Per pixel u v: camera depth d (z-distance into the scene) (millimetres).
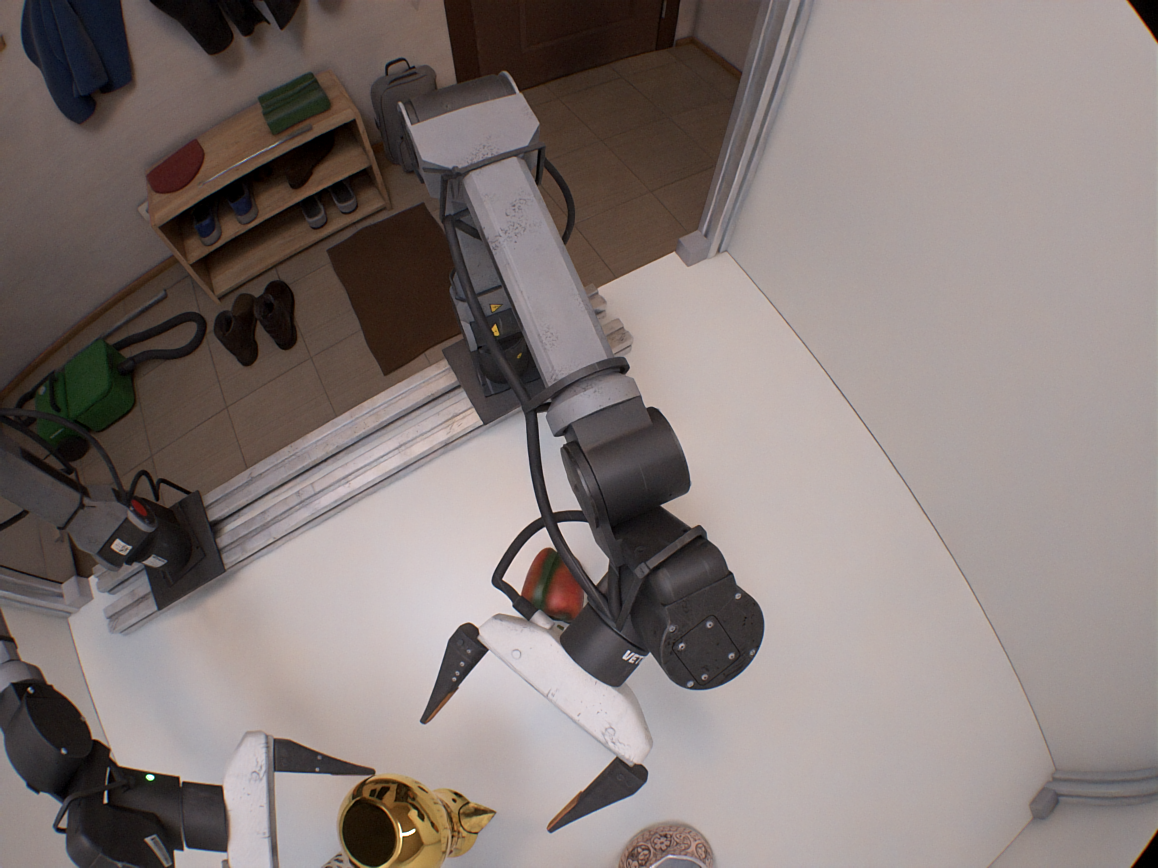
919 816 582
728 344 827
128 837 205
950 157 436
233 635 677
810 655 672
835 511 738
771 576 709
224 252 1870
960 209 459
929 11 350
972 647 664
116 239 1652
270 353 1769
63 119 1127
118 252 1702
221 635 676
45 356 1770
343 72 1695
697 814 605
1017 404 502
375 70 1761
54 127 1121
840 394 800
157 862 206
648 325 837
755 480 755
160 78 1280
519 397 333
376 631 686
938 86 398
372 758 629
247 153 1490
